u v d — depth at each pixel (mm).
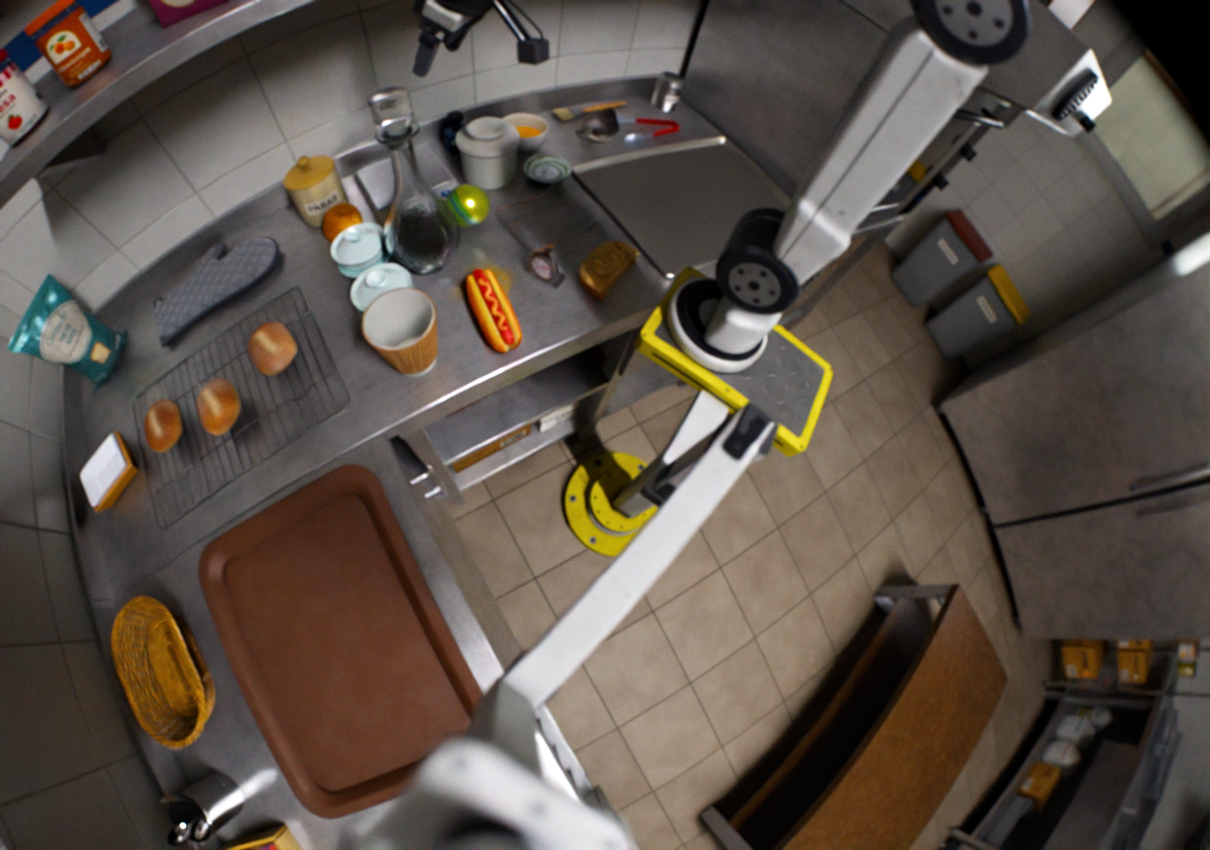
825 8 344
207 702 508
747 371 499
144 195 492
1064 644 1231
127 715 476
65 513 525
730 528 1497
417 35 492
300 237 690
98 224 469
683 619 1439
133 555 579
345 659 561
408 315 595
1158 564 509
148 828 397
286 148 596
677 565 1472
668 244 690
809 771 1185
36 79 178
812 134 583
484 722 186
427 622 560
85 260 506
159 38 205
